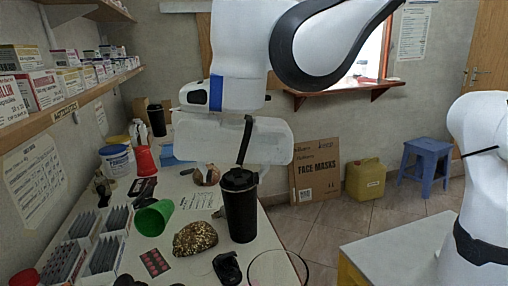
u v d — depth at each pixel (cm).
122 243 65.2
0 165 59.3
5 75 41.8
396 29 220.4
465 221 50.6
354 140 245.6
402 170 253.8
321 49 28.6
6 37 68.7
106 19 137.1
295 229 209.2
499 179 46.4
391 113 247.4
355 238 196.3
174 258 62.9
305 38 28.2
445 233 70.4
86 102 60.1
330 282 161.9
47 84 48.7
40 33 86.2
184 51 180.6
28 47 56.5
